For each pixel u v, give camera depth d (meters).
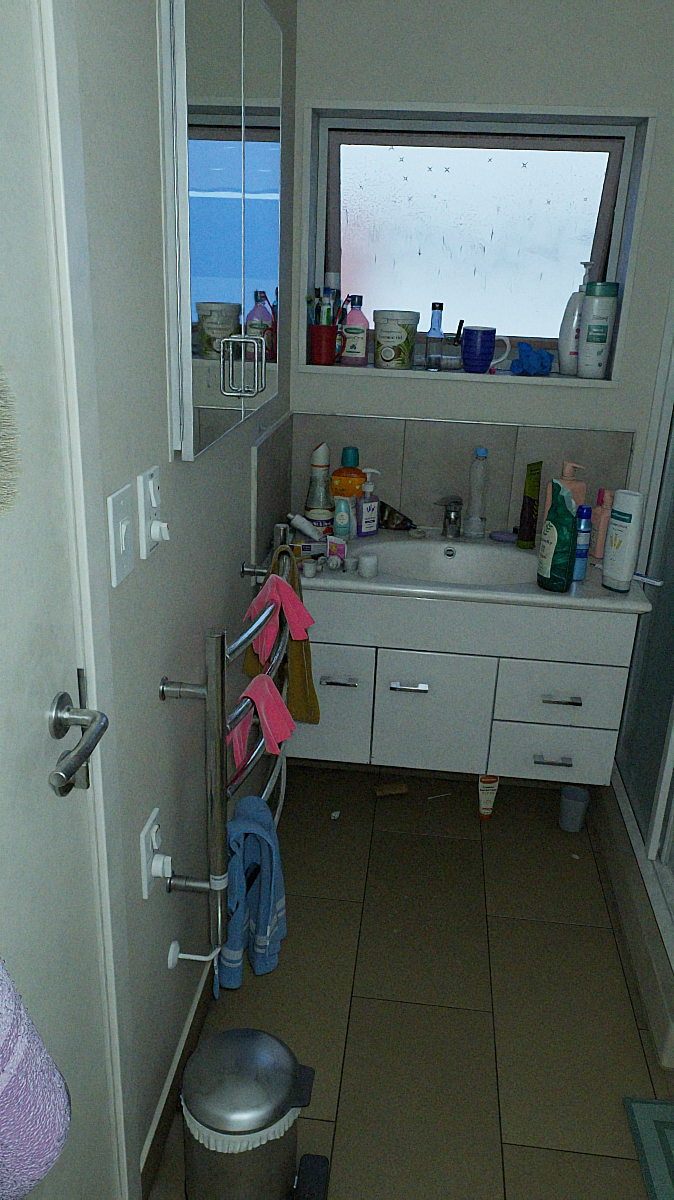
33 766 0.933
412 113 2.153
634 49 2.034
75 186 0.892
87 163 0.947
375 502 2.347
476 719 2.127
